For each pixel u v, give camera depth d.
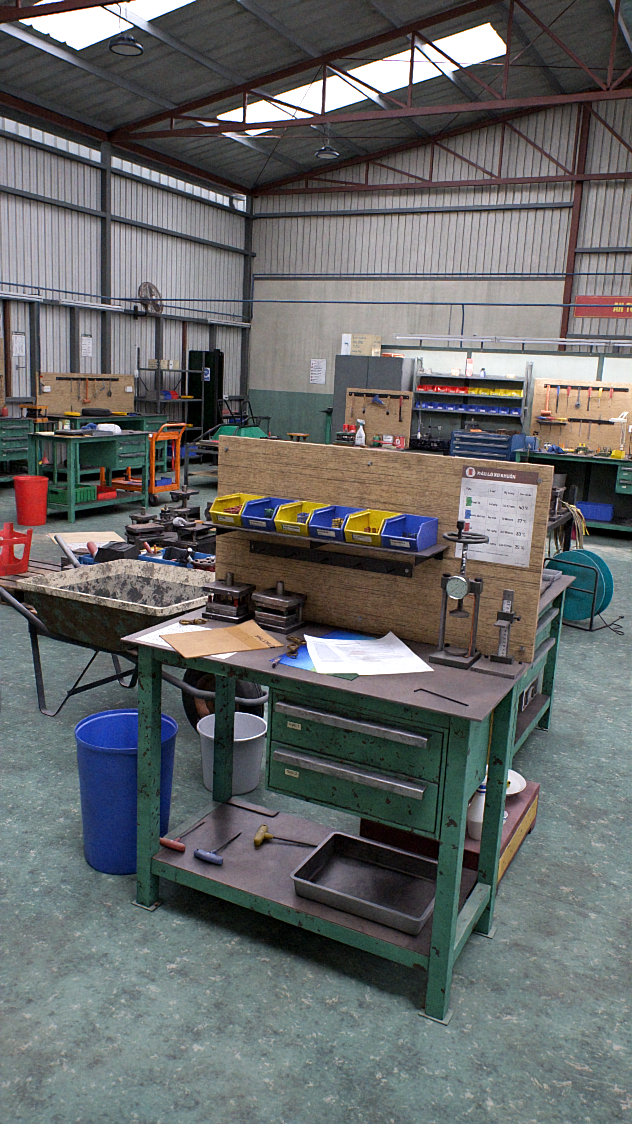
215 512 2.646
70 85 10.682
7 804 3.255
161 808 2.861
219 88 11.361
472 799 2.845
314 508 2.681
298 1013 2.276
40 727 3.942
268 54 10.505
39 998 2.283
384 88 11.951
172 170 13.910
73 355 12.096
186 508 8.219
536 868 3.008
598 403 9.836
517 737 3.661
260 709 3.681
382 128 13.517
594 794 3.570
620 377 9.711
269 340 15.824
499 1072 2.116
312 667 2.333
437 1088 2.059
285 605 2.595
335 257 15.118
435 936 2.233
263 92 11.513
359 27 10.161
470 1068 2.124
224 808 2.954
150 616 3.529
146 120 11.717
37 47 9.452
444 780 2.154
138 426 12.604
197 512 8.363
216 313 14.845
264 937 2.572
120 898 2.723
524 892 2.864
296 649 2.449
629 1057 2.184
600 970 2.502
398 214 14.476
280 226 15.463
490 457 9.906
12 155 10.772
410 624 2.607
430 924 2.387
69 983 2.343
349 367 10.659
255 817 2.905
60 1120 1.922
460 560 2.503
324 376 15.450
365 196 14.694
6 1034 2.156
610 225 13.061
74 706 4.198
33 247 11.274
